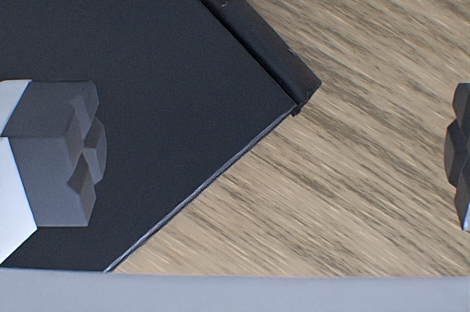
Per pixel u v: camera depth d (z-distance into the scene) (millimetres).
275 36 159
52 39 155
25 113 91
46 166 90
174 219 182
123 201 152
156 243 182
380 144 180
